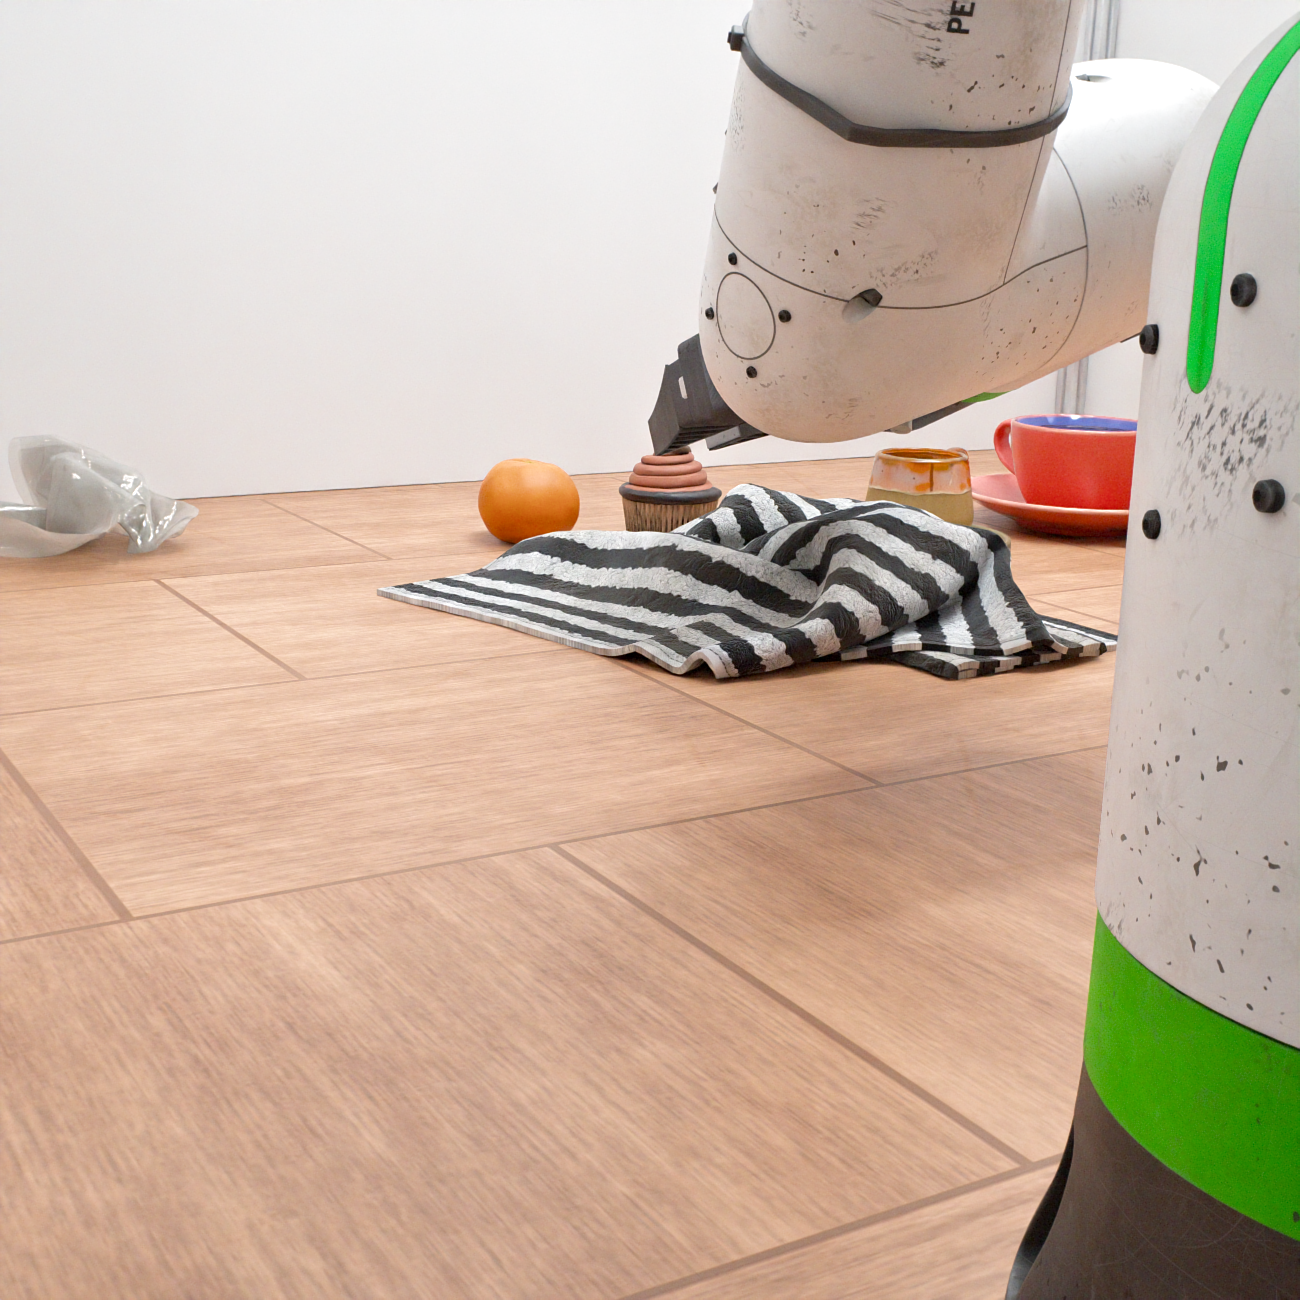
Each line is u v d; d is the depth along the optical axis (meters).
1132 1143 0.299
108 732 0.724
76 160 1.181
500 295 1.359
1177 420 0.276
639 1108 0.436
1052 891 0.582
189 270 1.235
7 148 1.157
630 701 0.789
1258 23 1.456
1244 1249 0.277
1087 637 0.886
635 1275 0.368
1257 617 0.261
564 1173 0.406
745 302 0.586
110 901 0.553
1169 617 0.280
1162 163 0.631
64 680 0.798
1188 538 0.274
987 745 0.739
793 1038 0.475
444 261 1.330
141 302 1.223
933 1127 0.431
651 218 1.411
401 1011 0.484
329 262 1.284
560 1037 0.472
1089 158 0.613
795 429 0.606
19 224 1.171
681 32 1.388
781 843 0.619
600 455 1.435
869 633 0.863
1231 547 0.264
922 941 0.540
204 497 1.276
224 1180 0.399
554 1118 0.430
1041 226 0.595
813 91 0.531
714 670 0.818
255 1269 0.367
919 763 0.712
